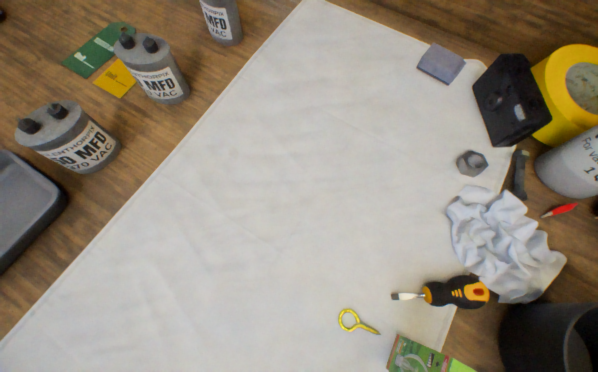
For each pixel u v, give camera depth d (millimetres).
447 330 295
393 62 435
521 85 335
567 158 321
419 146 377
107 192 355
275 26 467
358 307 304
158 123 394
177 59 439
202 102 408
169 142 382
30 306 304
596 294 310
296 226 337
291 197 351
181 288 311
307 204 347
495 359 287
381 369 282
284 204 348
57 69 431
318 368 282
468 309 304
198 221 339
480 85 395
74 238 332
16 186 353
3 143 381
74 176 363
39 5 485
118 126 392
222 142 381
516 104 335
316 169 366
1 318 300
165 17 474
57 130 294
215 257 323
